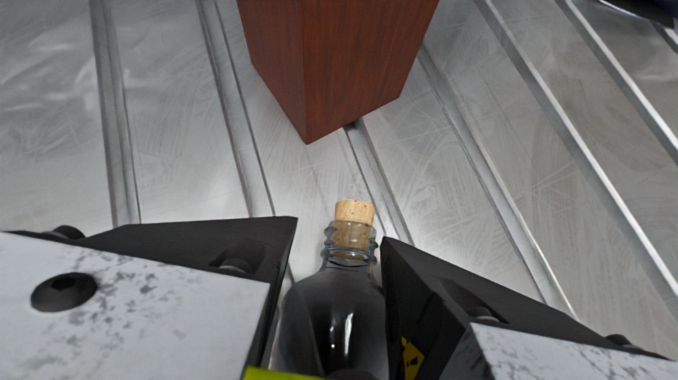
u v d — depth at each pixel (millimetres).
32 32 157
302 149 147
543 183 151
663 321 132
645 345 128
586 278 136
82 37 158
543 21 190
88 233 126
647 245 145
